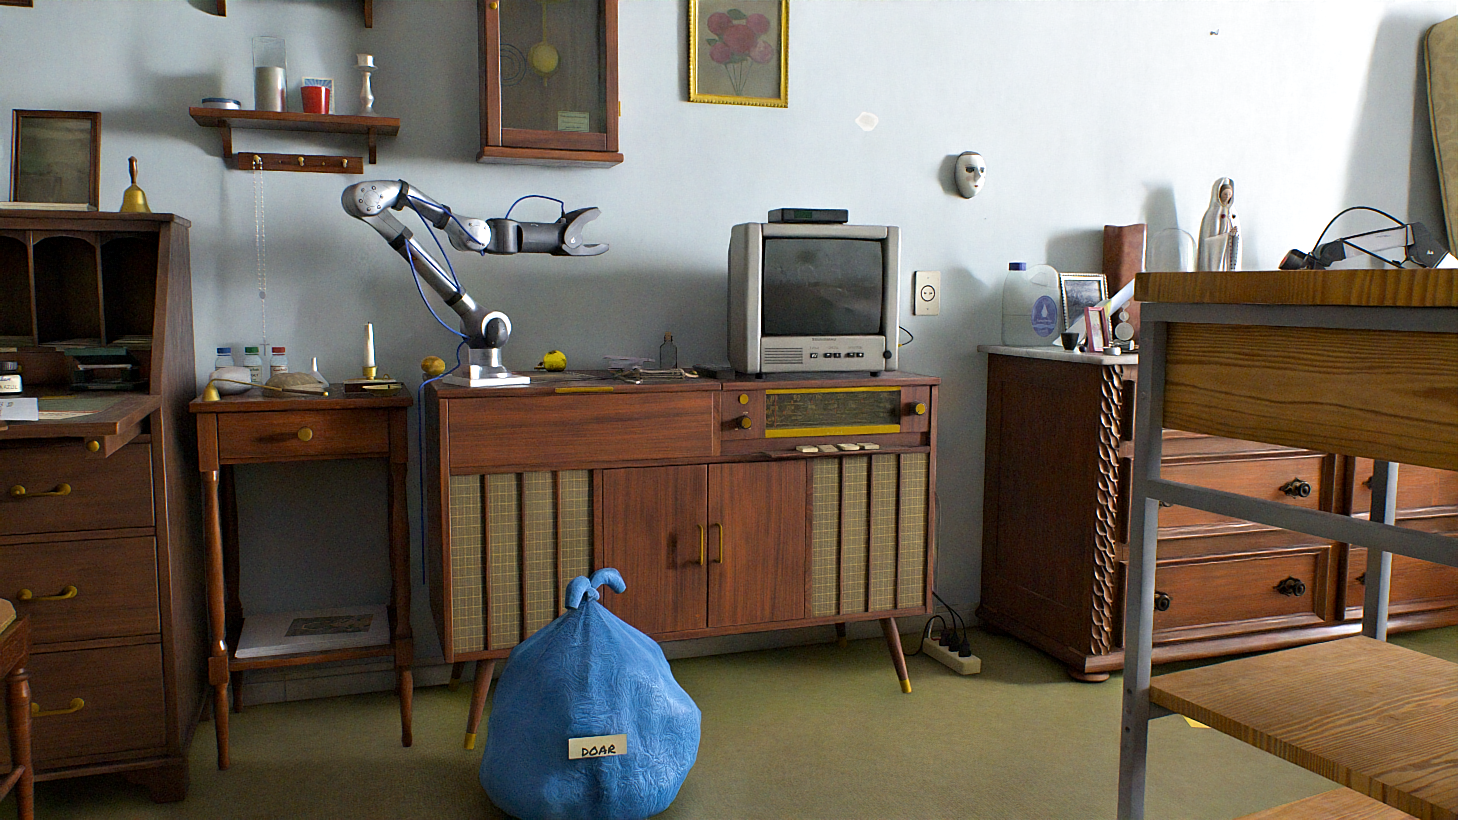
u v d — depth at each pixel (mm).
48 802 2051
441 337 2590
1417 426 1049
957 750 2305
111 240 2251
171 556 2024
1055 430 2783
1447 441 1025
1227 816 2023
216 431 2113
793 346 2451
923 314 2992
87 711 1987
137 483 1974
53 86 2281
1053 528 2803
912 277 2978
